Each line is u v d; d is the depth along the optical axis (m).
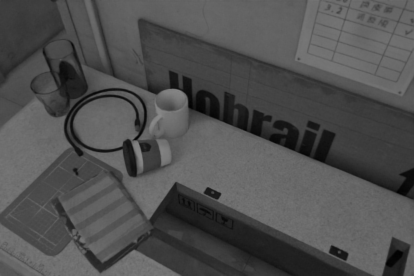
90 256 0.788
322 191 0.901
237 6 0.805
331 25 0.729
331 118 0.882
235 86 0.958
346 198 0.891
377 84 0.772
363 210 0.872
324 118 0.892
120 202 0.863
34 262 0.792
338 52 0.763
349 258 0.804
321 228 0.844
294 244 0.852
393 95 0.777
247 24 0.825
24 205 0.868
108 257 0.787
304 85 0.854
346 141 0.909
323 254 0.821
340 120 0.874
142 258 0.799
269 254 1.510
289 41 0.805
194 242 1.626
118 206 0.856
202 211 1.530
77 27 1.119
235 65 0.910
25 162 0.942
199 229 1.662
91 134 0.998
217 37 0.891
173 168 0.936
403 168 0.883
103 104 1.063
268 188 0.905
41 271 0.781
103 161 0.947
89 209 0.848
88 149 0.965
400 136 0.826
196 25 0.896
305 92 0.866
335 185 0.912
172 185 0.907
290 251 1.412
